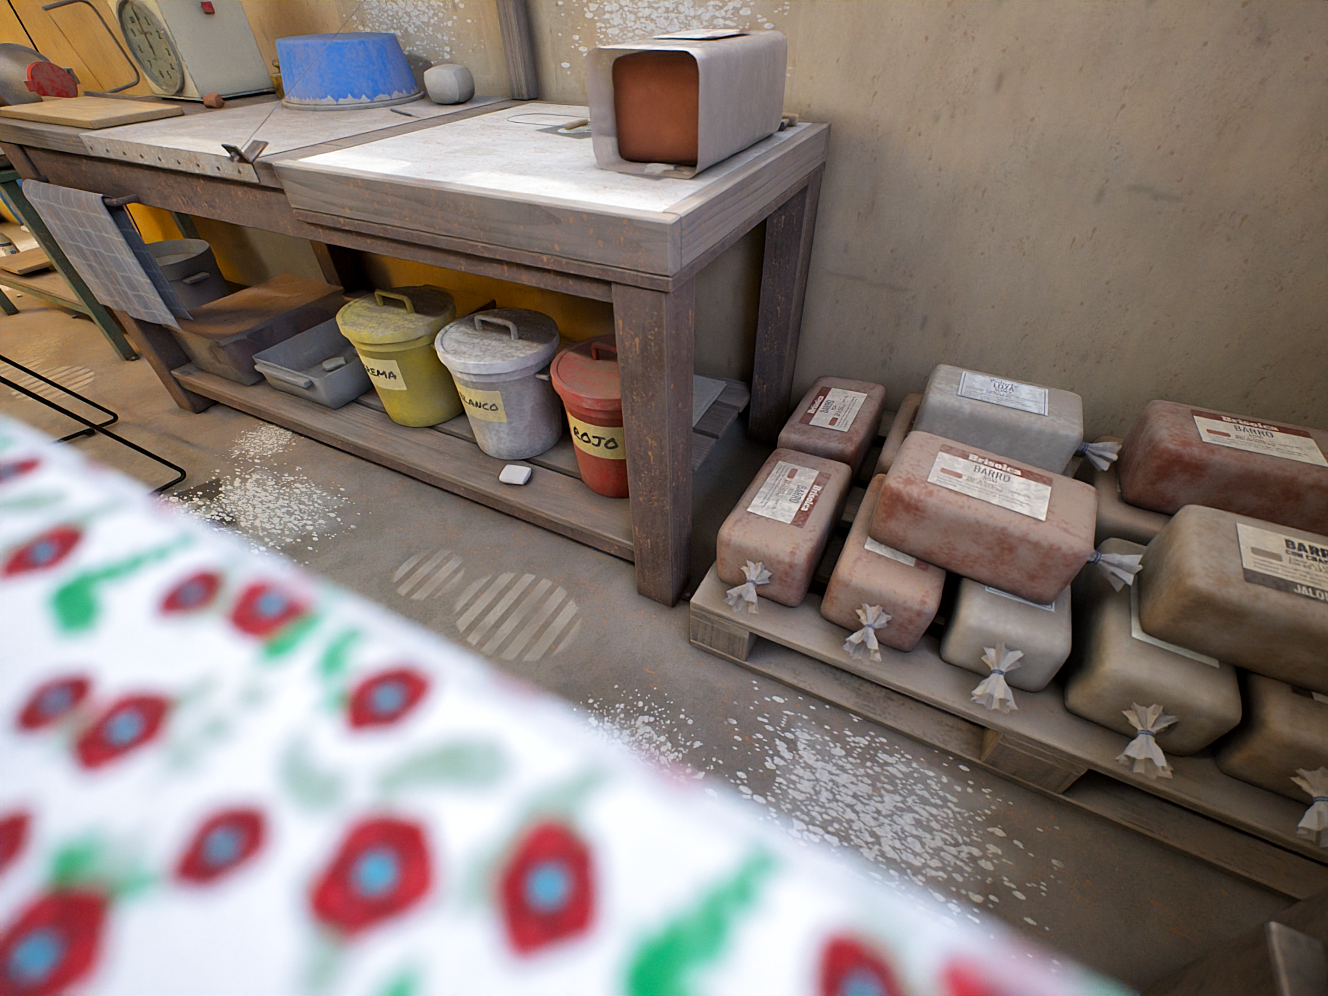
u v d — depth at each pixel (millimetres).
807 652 1005
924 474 904
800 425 1253
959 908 835
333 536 1413
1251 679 811
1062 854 886
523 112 1302
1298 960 465
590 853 75
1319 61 870
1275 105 916
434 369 1406
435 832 77
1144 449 1007
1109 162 1045
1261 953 549
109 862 75
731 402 1560
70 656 98
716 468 1591
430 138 1102
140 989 65
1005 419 1054
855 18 1086
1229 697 773
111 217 1237
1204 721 781
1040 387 1115
